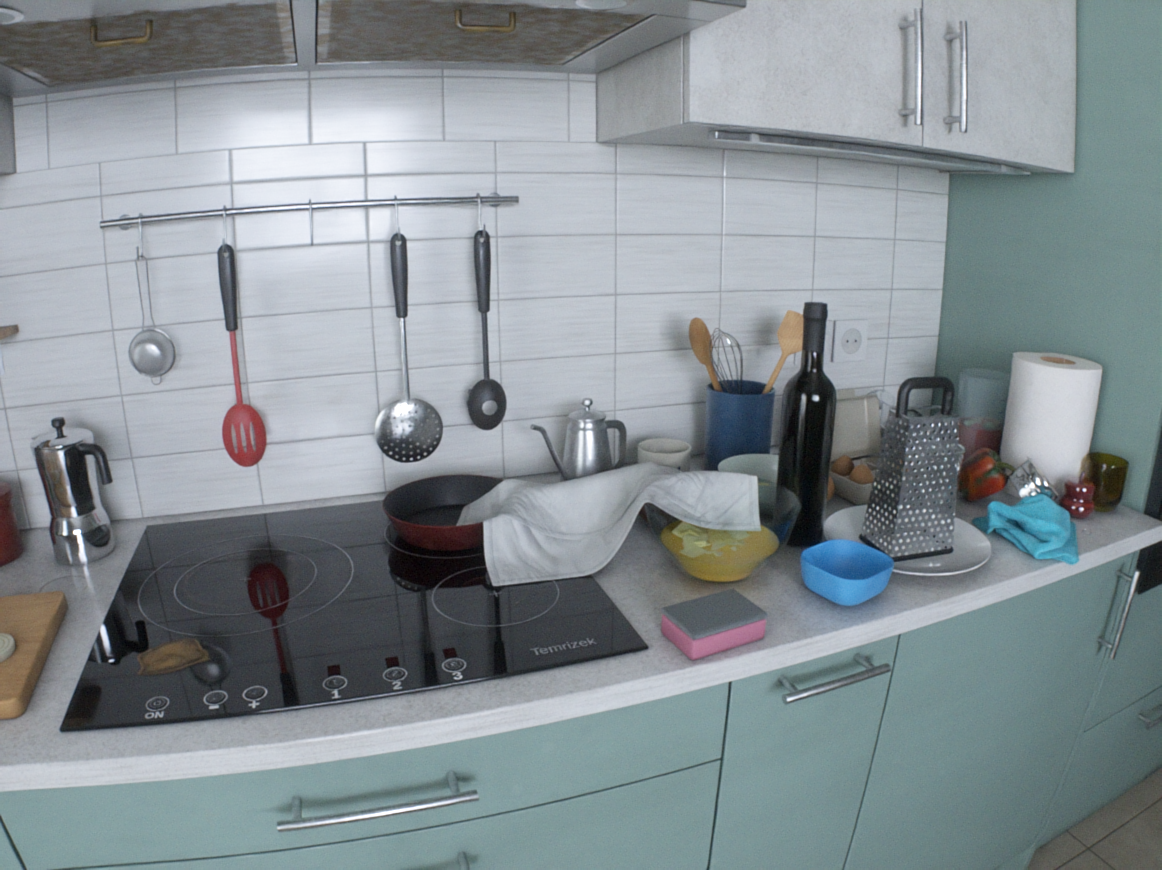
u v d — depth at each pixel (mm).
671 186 1241
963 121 974
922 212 1429
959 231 1429
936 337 1527
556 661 751
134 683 674
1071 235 1167
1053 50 1051
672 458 1211
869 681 908
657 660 761
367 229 1100
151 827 638
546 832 800
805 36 904
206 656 733
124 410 1044
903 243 1433
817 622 824
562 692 709
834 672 879
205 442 1101
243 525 1068
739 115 906
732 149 1268
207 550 982
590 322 1260
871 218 1391
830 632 803
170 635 767
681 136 1061
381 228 1106
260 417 1064
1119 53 994
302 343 1113
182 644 752
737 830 908
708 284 1313
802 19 896
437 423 1155
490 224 1160
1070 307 1193
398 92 1057
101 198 951
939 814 1082
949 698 986
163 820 640
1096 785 1312
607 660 762
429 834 748
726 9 729
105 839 624
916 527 946
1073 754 1212
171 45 750
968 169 1333
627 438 1343
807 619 831
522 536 999
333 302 1113
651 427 1353
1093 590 1058
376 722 657
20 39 609
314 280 1094
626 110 1055
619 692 723
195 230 1013
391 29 805
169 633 771
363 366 1155
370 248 1109
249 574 919
